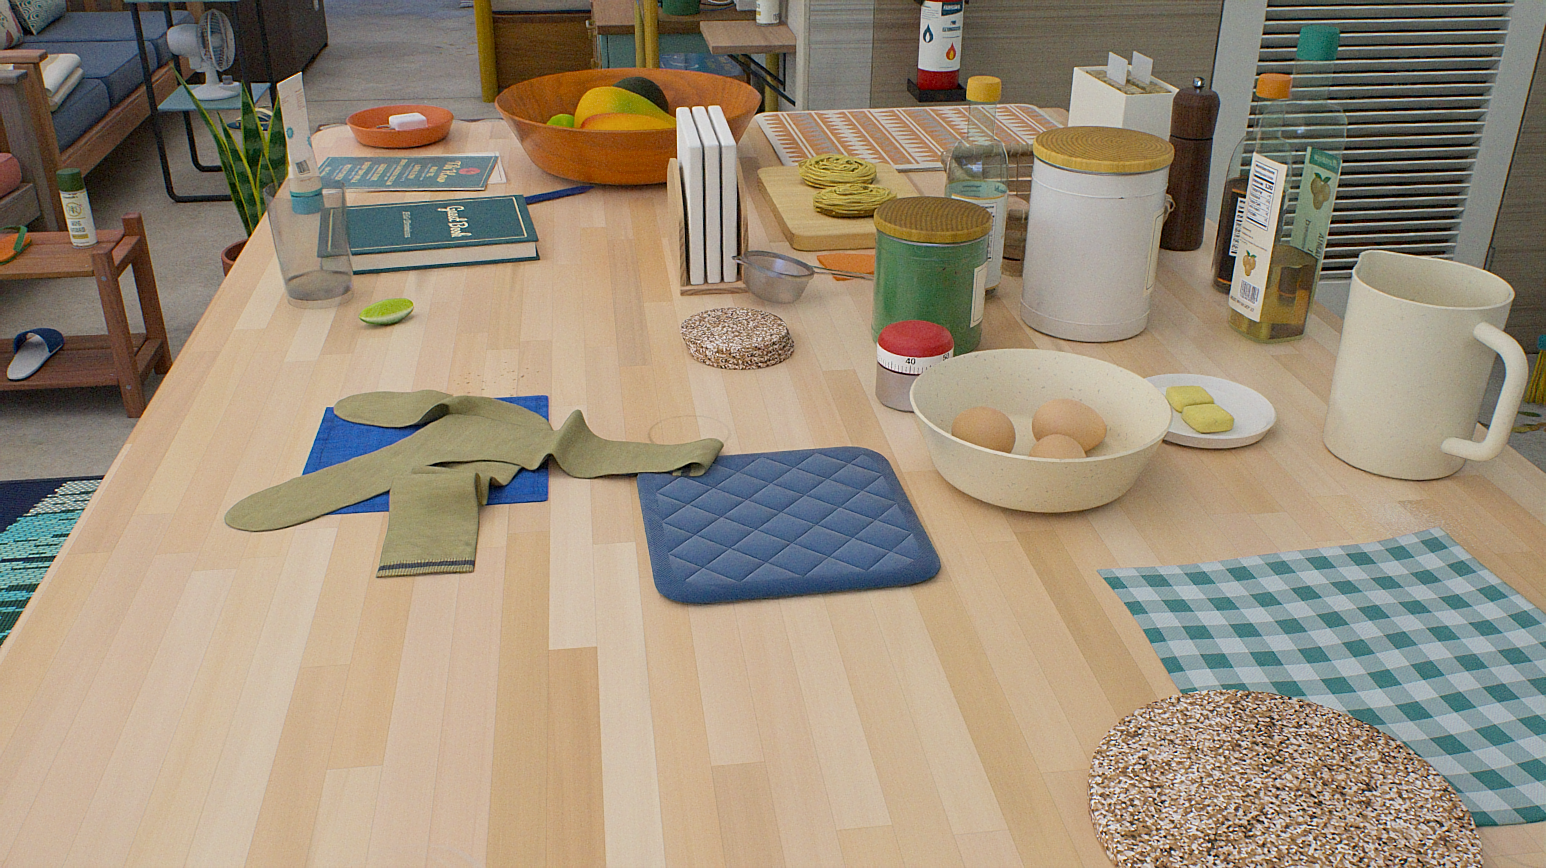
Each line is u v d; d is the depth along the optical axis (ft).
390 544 3.066
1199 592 2.939
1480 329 3.180
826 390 3.827
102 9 19.008
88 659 2.693
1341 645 2.773
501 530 3.142
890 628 2.814
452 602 2.881
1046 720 2.557
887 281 3.966
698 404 3.739
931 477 3.386
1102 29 9.954
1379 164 10.757
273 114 10.741
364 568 2.994
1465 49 10.459
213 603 2.869
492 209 4.983
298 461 3.426
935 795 2.373
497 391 3.799
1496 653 2.754
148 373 10.556
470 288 4.494
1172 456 3.498
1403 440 3.341
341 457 3.440
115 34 16.645
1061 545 3.109
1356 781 2.348
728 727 2.529
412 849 2.246
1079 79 5.541
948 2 9.353
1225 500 3.300
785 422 3.647
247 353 4.011
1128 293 4.081
